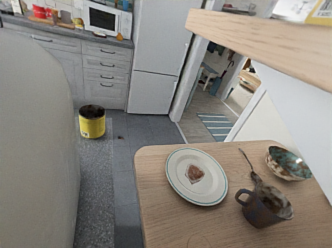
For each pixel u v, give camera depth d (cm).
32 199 11.1
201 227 35.8
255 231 38.5
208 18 13.5
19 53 15.5
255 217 37.3
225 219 38.8
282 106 15.2
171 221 35.1
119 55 166.7
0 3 141.7
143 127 197.5
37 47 18.5
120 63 171.5
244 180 51.0
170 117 230.1
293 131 14.3
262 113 96.4
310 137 13.2
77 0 171.5
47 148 13.2
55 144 14.8
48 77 16.8
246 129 107.0
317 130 12.8
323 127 12.5
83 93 179.5
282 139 85.2
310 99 13.2
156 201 37.9
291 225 42.5
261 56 8.7
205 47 169.4
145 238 31.5
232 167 54.5
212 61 378.0
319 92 12.7
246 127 107.1
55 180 14.5
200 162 51.8
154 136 189.1
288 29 7.5
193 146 58.3
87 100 186.3
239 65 301.1
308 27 6.8
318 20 11.2
